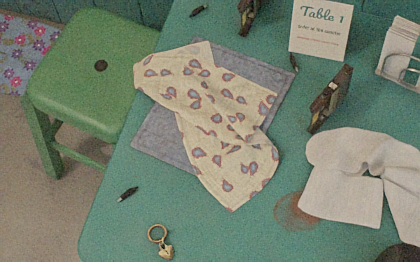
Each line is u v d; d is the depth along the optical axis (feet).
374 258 3.690
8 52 7.261
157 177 3.977
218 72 4.220
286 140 4.021
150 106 4.175
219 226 3.829
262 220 3.827
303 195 3.835
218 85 4.175
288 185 3.903
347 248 3.725
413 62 3.919
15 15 7.473
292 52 4.269
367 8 5.415
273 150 3.971
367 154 3.911
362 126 4.026
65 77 5.350
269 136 4.039
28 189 6.585
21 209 6.502
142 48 5.411
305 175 3.921
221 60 4.264
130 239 3.831
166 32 4.393
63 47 5.462
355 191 3.821
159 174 3.984
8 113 6.955
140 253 3.793
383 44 4.251
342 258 3.704
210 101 4.133
